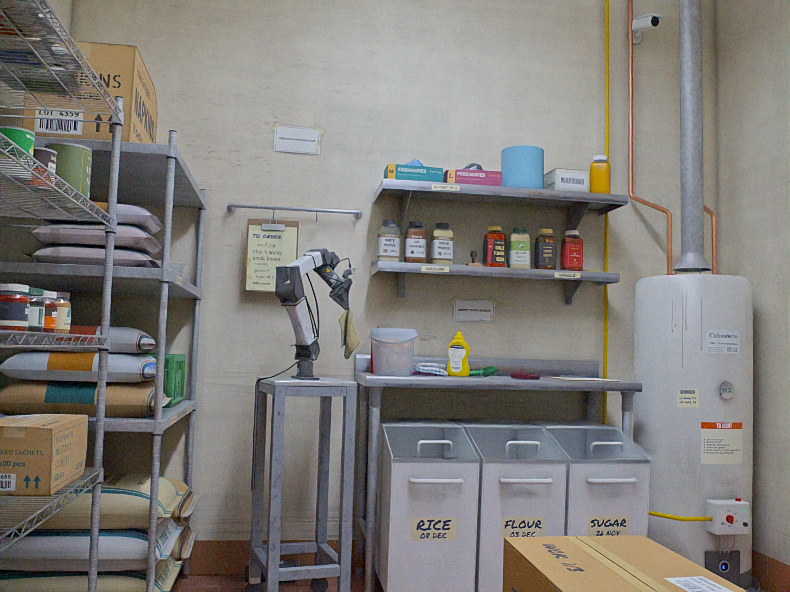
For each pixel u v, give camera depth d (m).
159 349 2.283
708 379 2.994
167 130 3.249
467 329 3.399
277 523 2.579
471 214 3.438
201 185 3.256
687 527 2.973
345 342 2.963
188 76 3.278
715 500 2.938
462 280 3.411
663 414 3.067
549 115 3.531
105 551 2.259
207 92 3.287
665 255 3.576
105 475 2.510
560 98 3.546
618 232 3.546
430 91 3.447
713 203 3.635
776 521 3.094
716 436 2.976
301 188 3.324
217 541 3.166
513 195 3.140
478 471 2.670
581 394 3.463
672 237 3.589
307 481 3.242
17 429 1.761
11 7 1.562
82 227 2.326
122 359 2.336
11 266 2.227
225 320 3.234
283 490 3.224
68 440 1.902
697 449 2.983
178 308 3.206
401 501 2.625
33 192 1.816
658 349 3.107
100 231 2.326
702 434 2.982
